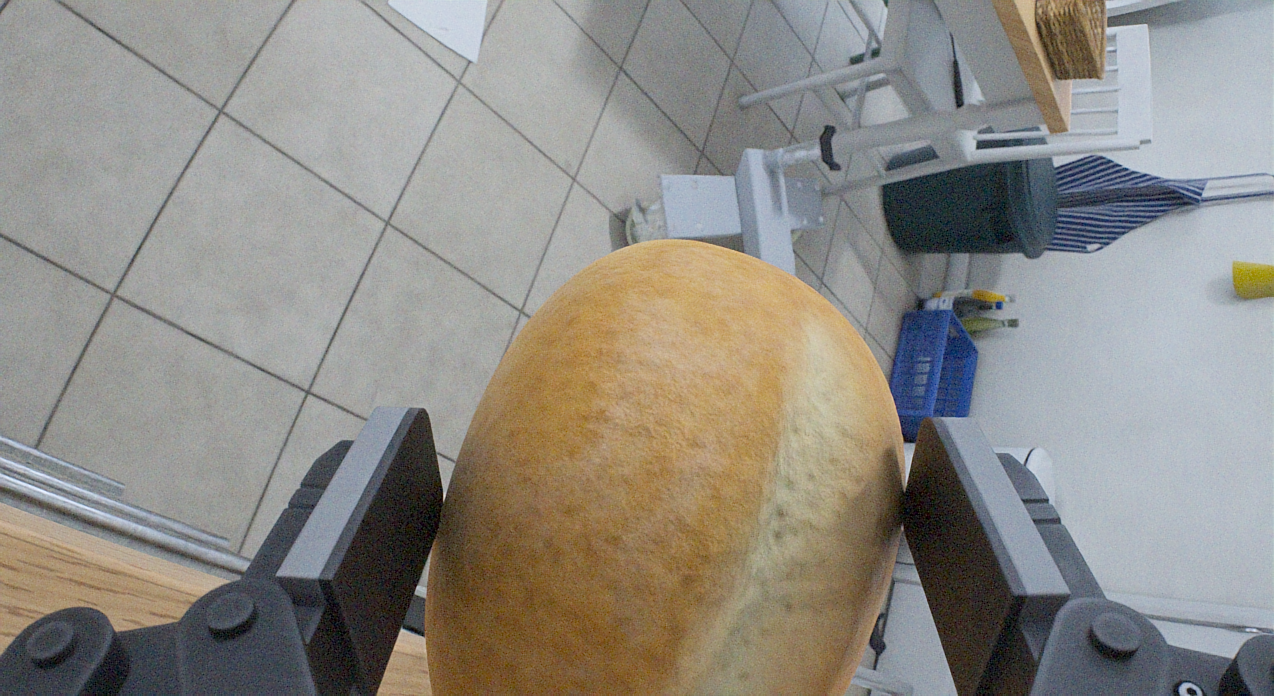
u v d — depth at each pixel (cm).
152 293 93.7
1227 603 184.8
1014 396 252.0
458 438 129.1
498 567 9.9
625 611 9.4
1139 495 212.4
